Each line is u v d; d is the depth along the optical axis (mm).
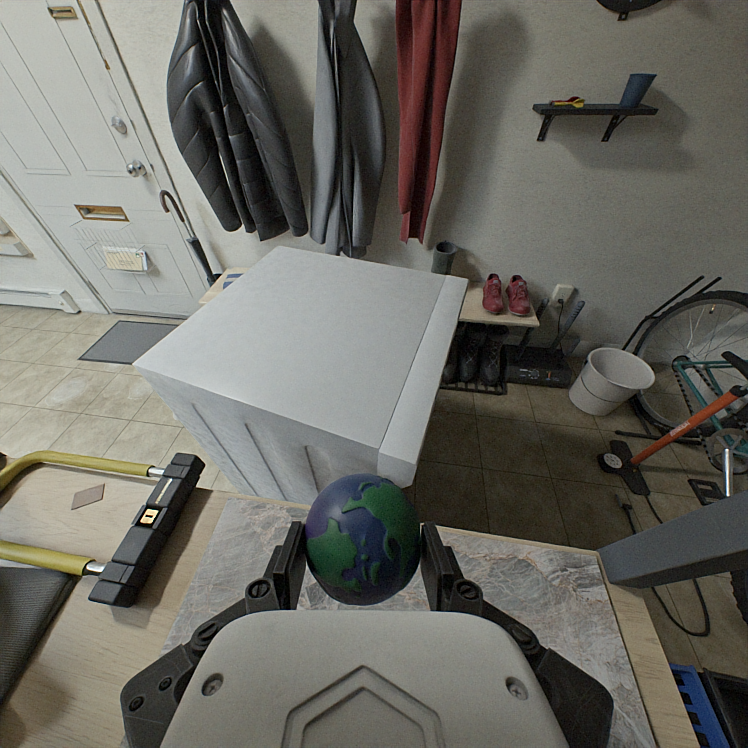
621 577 318
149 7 1062
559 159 1193
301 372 631
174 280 1941
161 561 356
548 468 1397
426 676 82
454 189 1325
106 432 1569
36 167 1542
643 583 314
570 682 100
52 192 1628
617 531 1216
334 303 794
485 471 1393
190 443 1517
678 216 1270
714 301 1300
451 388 1703
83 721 272
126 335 2084
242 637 94
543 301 1523
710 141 1089
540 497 1311
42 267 2036
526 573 339
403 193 1224
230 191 1359
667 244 1353
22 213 1753
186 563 354
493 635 94
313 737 71
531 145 1175
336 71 972
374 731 72
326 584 151
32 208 1718
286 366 643
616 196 1252
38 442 1536
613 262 1445
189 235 1586
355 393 591
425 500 1310
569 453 1446
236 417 649
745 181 1155
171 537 373
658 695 277
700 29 915
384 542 146
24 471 434
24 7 1111
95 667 296
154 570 350
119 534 376
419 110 1037
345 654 88
